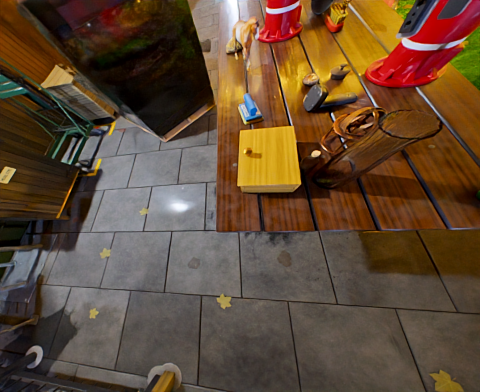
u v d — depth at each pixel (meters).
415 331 0.739
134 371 0.886
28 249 1.374
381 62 0.464
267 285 0.927
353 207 0.331
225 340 0.863
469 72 1.241
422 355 0.705
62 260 1.271
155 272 1.086
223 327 0.888
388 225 0.306
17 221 1.438
